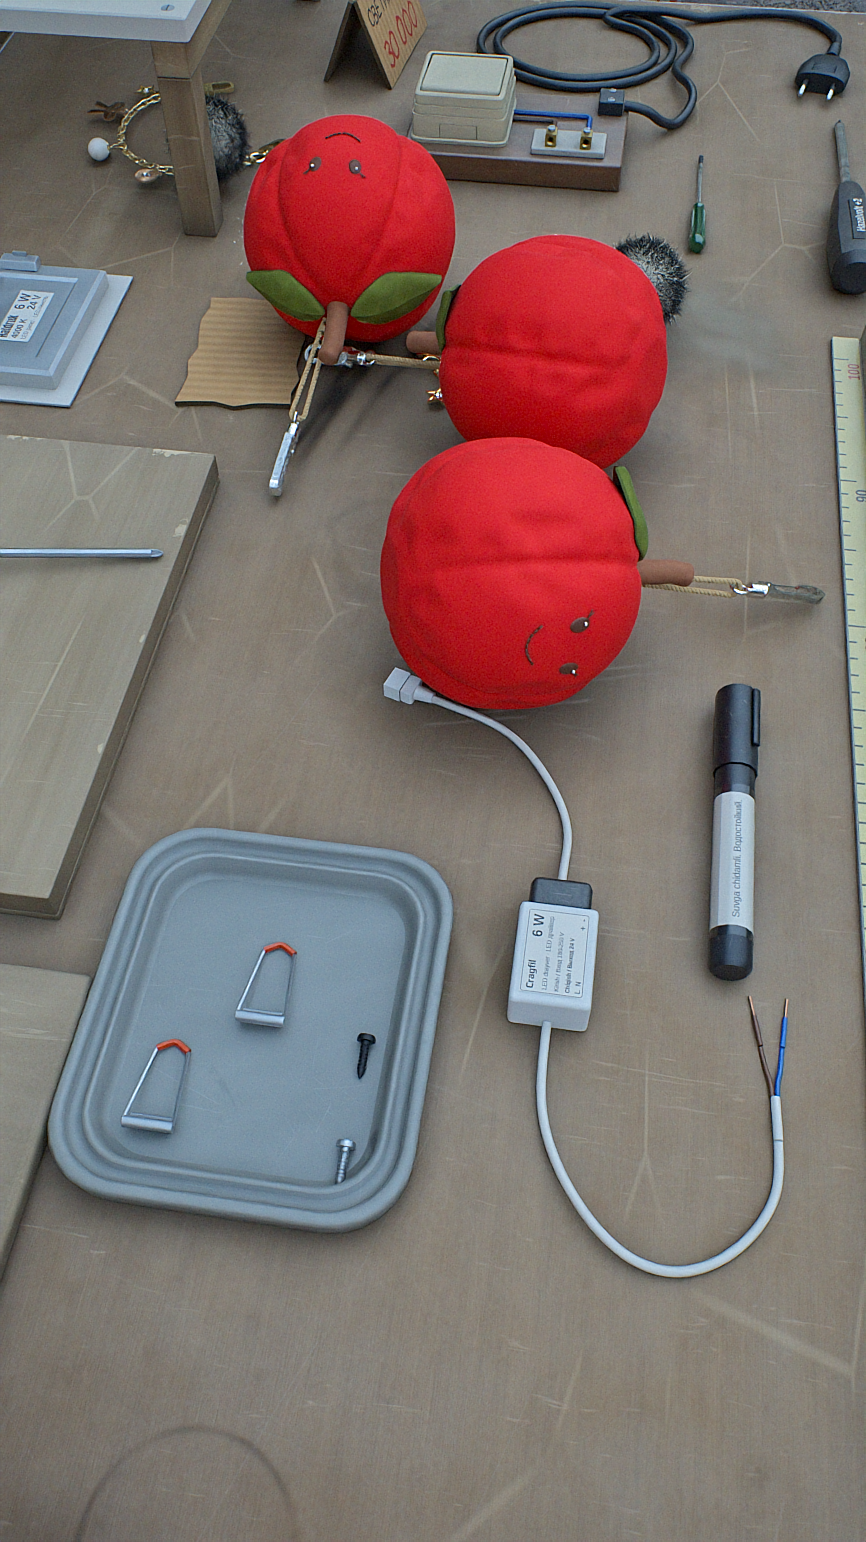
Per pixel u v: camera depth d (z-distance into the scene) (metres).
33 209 0.806
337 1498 0.388
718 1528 0.382
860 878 0.510
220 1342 0.414
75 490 0.626
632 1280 0.424
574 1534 0.381
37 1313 0.419
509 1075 0.466
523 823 0.531
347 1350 0.412
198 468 0.635
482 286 0.582
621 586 0.497
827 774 0.544
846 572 0.609
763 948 0.495
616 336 0.570
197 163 0.748
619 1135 0.453
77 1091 0.456
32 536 0.608
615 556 0.497
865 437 0.666
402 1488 0.389
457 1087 0.464
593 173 0.802
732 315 0.733
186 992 0.484
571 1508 0.385
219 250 0.777
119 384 0.703
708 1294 0.421
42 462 0.638
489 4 0.965
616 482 0.521
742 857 0.501
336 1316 0.418
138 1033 0.475
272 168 0.654
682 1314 0.417
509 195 0.810
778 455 0.663
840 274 0.729
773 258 0.767
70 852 0.508
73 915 0.507
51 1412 0.402
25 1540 0.382
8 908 0.503
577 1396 0.403
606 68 0.905
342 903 0.507
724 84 0.891
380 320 0.670
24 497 0.624
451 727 0.561
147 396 0.696
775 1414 0.400
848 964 0.491
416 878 0.506
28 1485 0.390
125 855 0.523
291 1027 0.476
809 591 0.596
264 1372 0.408
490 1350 0.412
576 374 0.570
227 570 0.618
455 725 0.561
